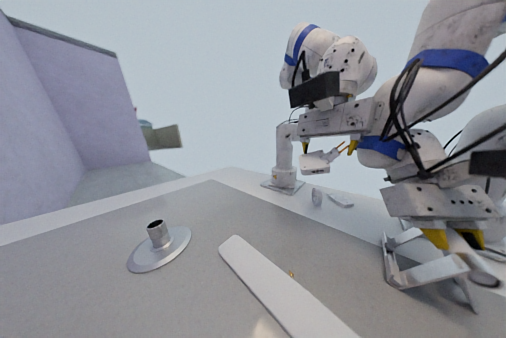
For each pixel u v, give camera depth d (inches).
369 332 5.78
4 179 42.57
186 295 7.35
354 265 8.72
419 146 7.44
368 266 8.62
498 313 6.25
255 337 5.74
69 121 147.62
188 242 10.87
